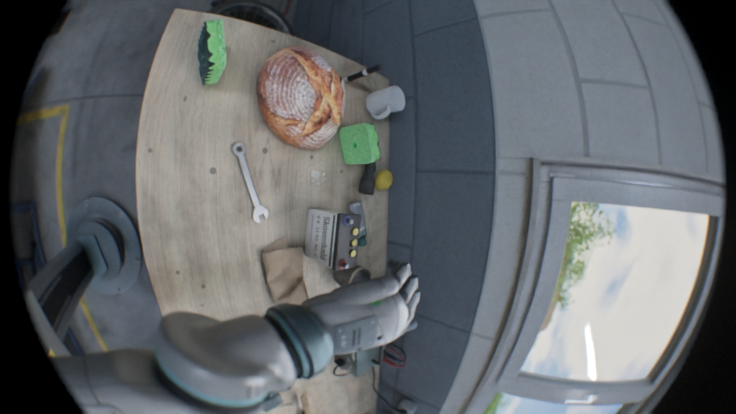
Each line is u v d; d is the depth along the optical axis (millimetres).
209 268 344
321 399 561
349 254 457
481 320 530
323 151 538
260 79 352
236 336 96
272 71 348
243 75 362
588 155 334
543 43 358
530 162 440
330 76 394
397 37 678
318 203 539
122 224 609
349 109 589
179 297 289
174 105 270
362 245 632
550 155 402
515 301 446
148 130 240
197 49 275
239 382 67
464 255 576
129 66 526
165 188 278
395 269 219
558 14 293
